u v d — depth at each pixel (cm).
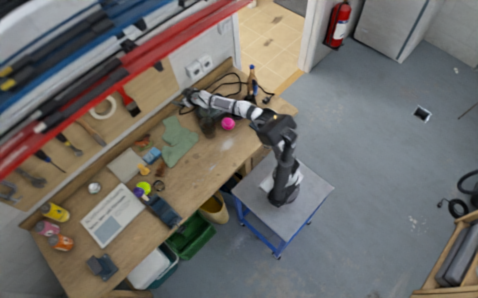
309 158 237.2
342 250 200.2
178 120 155.2
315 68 286.4
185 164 141.9
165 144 148.1
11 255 129.7
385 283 187.4
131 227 127.3
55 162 117.8
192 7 124.1
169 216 119.4
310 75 282.0
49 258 120.9
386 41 274.3
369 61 288.7
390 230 205.1
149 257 171.4
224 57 165.7
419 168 228.2
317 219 212.1
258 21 326.1
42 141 81.3
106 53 106.6
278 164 88.6
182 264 200.2
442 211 209.4
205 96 105.0
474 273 137.9
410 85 271.4
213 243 206.7
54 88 93.8
